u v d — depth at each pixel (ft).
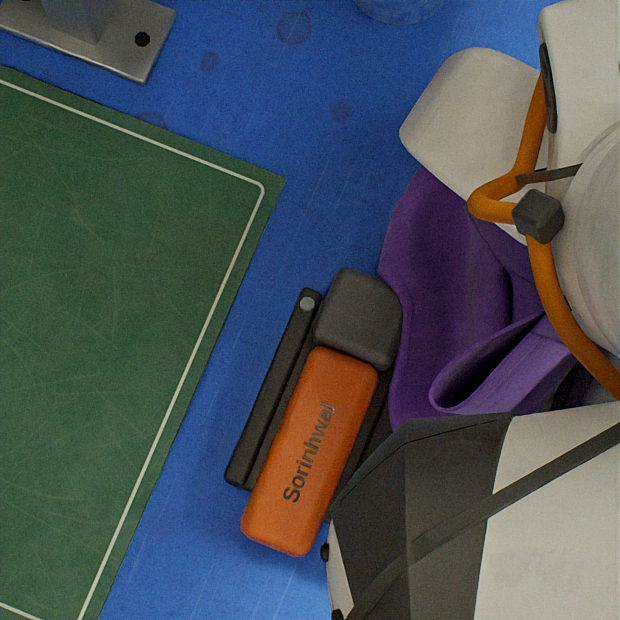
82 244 3.056
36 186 3.078
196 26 3.155
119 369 3.009
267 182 3.083
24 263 3.048
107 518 2.954
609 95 1.703
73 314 3.029
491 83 1.896
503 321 2.836
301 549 2.827
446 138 1.906
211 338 3.022
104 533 2.949
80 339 3.020
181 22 3.156
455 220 3.041
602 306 1.416
